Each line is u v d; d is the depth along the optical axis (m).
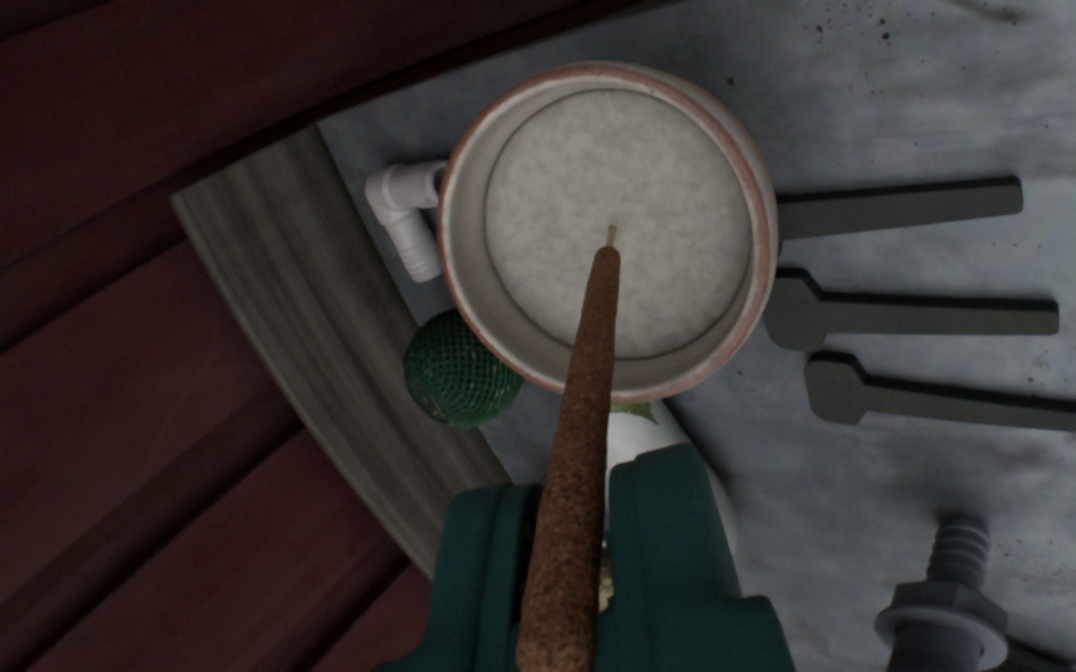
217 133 0.363
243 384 0.368
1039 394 0.242
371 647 0.418
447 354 0.351
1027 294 0.224
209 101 0.358
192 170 0.360
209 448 0.352
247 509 0.355
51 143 0.265
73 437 0.262
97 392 0.280
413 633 0.455
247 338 0.375
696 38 0.239
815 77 0.224
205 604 0.312
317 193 0.407
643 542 0.055
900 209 0.225
